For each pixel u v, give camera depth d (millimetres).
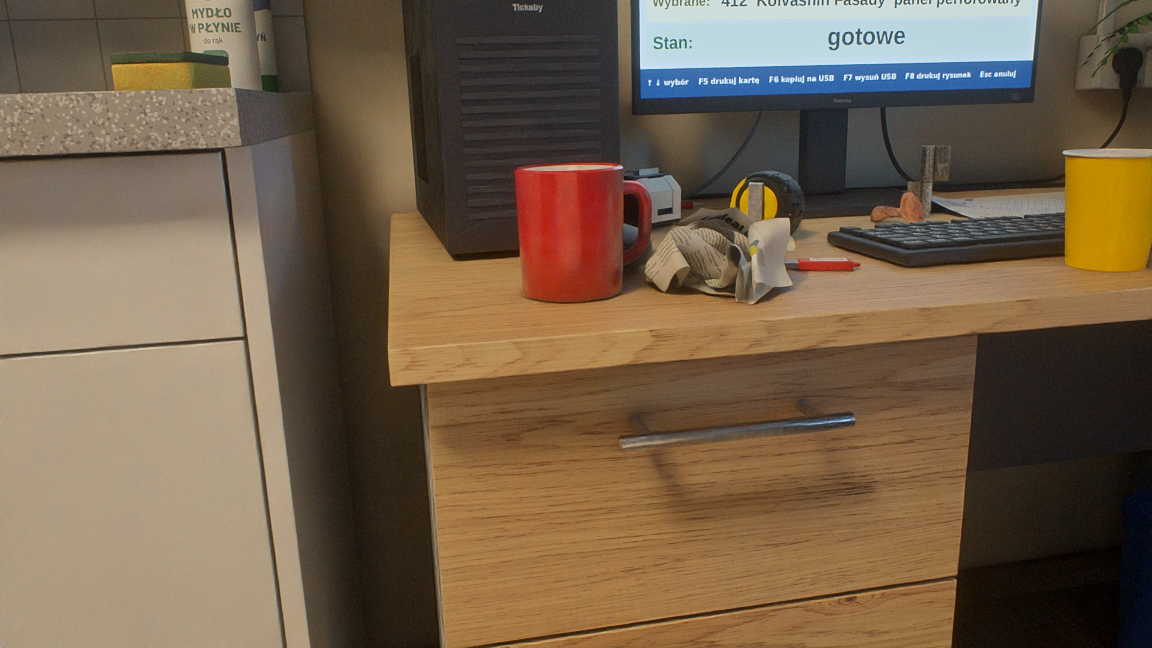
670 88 1064
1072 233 713
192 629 721
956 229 813
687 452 640
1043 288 646
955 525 704
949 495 696
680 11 1044
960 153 1378
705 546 661
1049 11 1352
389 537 1337
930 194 1018
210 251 655
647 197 693
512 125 807
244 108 628
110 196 633
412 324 596
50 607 693
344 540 1132
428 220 1007
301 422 804
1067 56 1376
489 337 557
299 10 1132
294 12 1131
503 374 556
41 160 618
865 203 1075
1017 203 1111
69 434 665
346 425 1283
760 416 645
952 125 1364
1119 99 1413
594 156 832
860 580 697
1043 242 758
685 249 657
